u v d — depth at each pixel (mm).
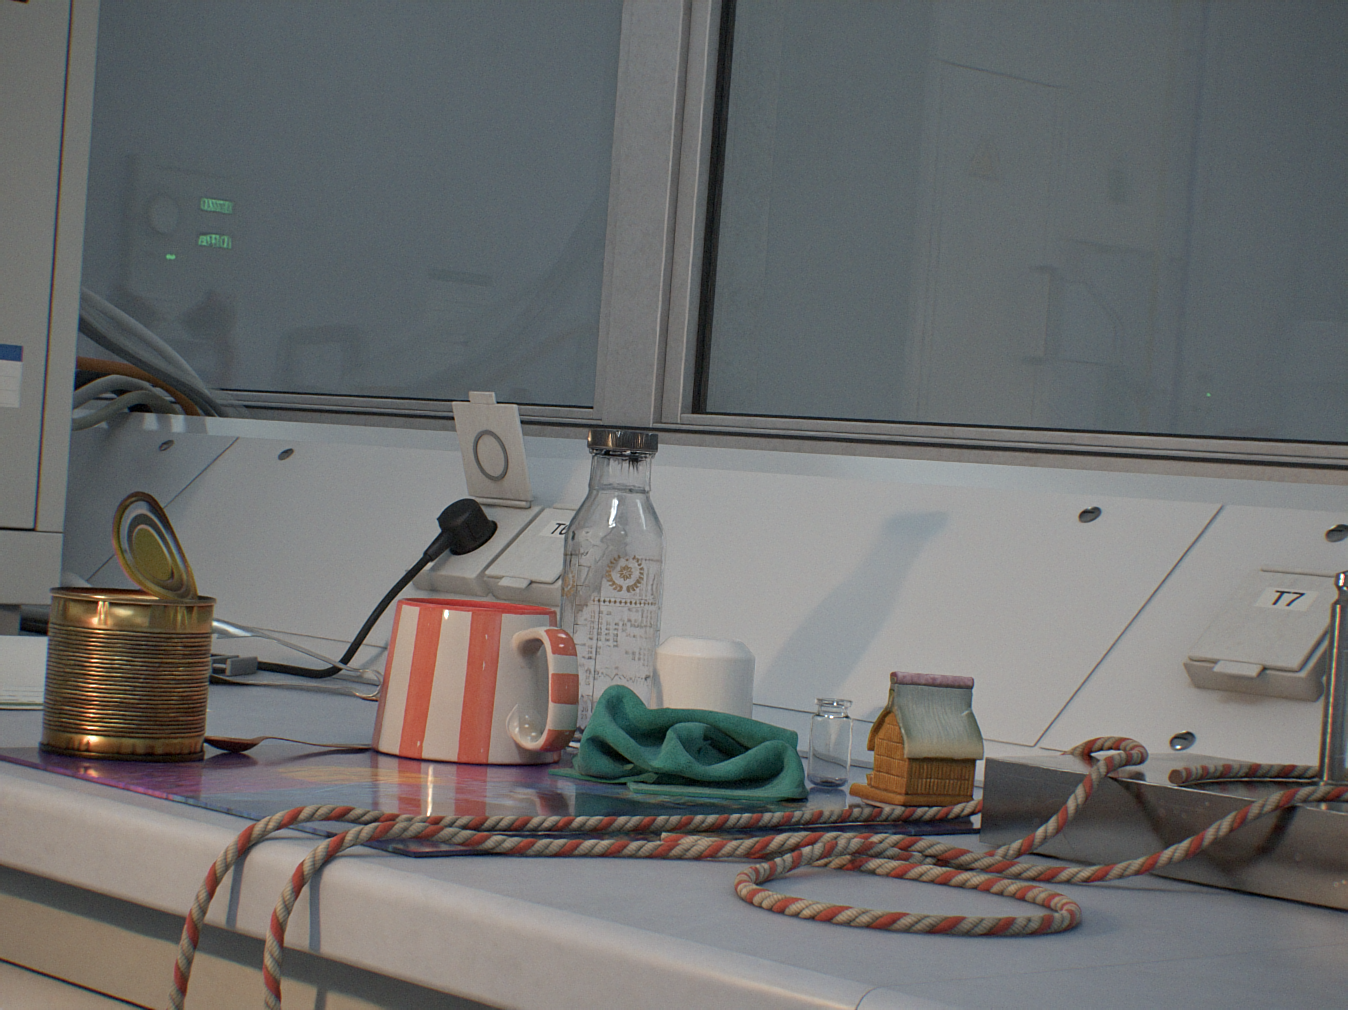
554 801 1390
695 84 2291
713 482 2048
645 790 1452
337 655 2104
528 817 1262
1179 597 1684
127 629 1426
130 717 1427
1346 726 1310
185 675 1443
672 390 2295
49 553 2137
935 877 1214
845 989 956
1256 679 1571
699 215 2289
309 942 1165
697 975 1001
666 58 2304
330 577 2205
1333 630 1311
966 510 1865
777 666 1821
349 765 1484
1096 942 1086
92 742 1427
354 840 1170
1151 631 1670
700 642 1574
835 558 1892
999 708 1678
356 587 2172
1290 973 1046
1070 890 1227
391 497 2266
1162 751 1579
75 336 2141
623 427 2314
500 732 1537
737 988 986
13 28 2091
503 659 1540
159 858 1247
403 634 1556
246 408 2700
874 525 1902
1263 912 1202
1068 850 1320
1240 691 1588
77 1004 1373
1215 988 1000
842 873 1228
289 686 1986
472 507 2089
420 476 2272
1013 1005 937
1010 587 1772
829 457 2004
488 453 2116
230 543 2335
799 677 1800
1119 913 1168
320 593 2191
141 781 1351
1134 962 1044
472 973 1089
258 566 2278
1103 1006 948
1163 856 1236
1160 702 1614
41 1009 1387
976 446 2041
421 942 1113
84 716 1428
